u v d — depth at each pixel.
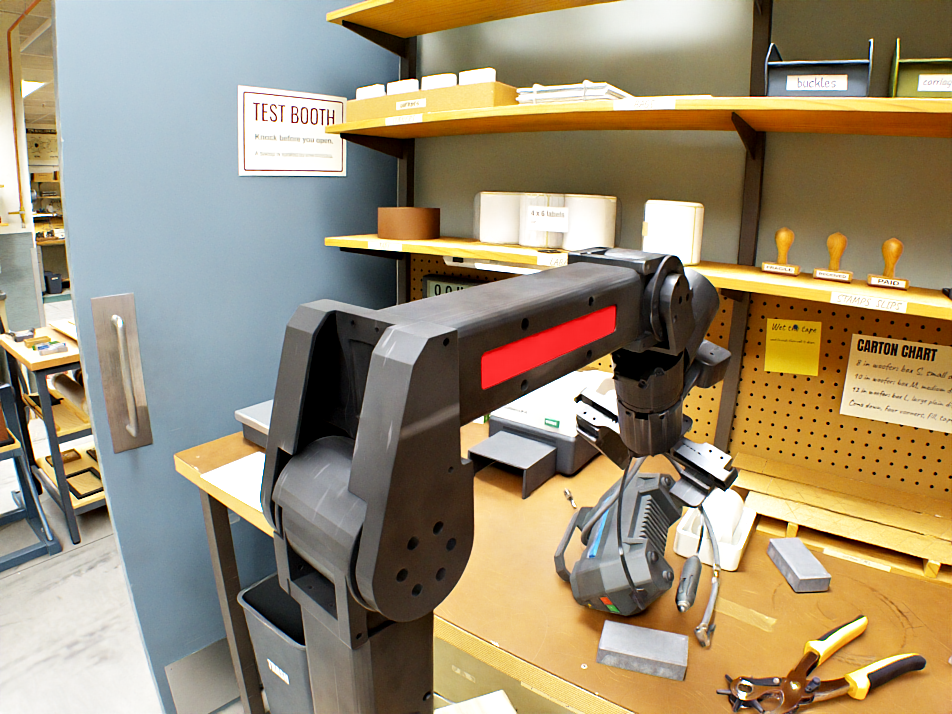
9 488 2.486
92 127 0.968
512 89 1.032
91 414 1.078
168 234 1.129
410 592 0.214
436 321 0.236
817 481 0.936
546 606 0.694
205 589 1.332
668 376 0.415
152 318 1.136
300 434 0.262
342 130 1.213
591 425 0.536
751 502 0.875
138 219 1.074
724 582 0.729
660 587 0.598
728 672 0.570
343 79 1.373
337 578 0.211
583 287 0.305
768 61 0.712
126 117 1.012
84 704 1.380
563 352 0.298
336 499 0.218
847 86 0.663
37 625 1.648
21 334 2.187
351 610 0.211
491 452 1.010
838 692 0.510
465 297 0.278
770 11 0.870
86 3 0.906
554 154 1.238
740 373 1.042
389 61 1.466
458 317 0.241
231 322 1.282
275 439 0.246
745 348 1.032
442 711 0.537
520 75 1.246
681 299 0.379
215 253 1.220
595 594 0.624
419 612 0.221
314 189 1.382
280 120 1.268
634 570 0.603
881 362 0.887
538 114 0.937
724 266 0.945
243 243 1.268
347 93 1.391
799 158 0.942
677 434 0.475
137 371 1.128
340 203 1.449
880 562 0.734
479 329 0.243
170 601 1.261
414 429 0.200
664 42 1.041
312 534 0.219
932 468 0.859
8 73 3.277
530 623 0.663
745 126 0.842
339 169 1.422
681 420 0.473
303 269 1.405
